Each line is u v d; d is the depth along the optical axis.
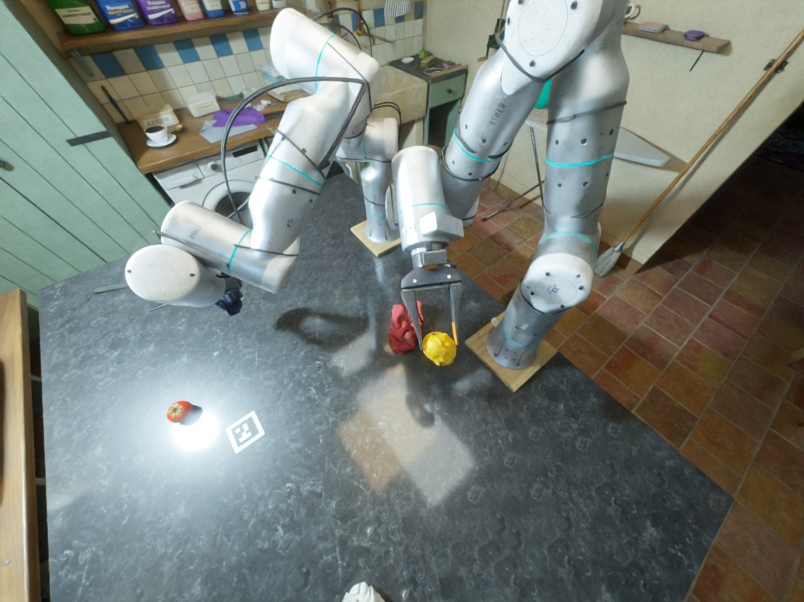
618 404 0.811
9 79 1.096
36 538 0.701
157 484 0.699
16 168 1.239
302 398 0.820
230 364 0.880
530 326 0.692
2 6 1.001
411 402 0.814
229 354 0.900
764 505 1.381
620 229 2.147
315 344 0.920
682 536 0.643
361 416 0.791
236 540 0.638
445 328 0.956
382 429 0.772
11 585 0.637
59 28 1.419
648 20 1.513
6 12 1.011
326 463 0.725
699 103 1.524
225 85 1.924
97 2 1.353
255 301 1.019
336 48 0.483
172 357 0.893
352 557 0.621
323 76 0.468
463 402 0.814
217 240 0.509
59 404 0.810
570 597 0.586
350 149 0.859
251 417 0.789
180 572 0.607
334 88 0.493
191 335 0.939
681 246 2.419
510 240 2.461
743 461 1.489
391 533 0.645
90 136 1.309
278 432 0.767
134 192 1.531
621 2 0.349
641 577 0.604
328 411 0.799
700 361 1.811
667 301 2.084
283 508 0.671
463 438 0.759
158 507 0.672
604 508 0.672
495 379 0.853
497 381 0.850
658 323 1.975
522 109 0.427
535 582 0.599
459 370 0.870
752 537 1.311
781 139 3.491
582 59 0.389
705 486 0.698
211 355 0.897
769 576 1.236
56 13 1.316
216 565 0.614
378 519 0.659
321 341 0.927
